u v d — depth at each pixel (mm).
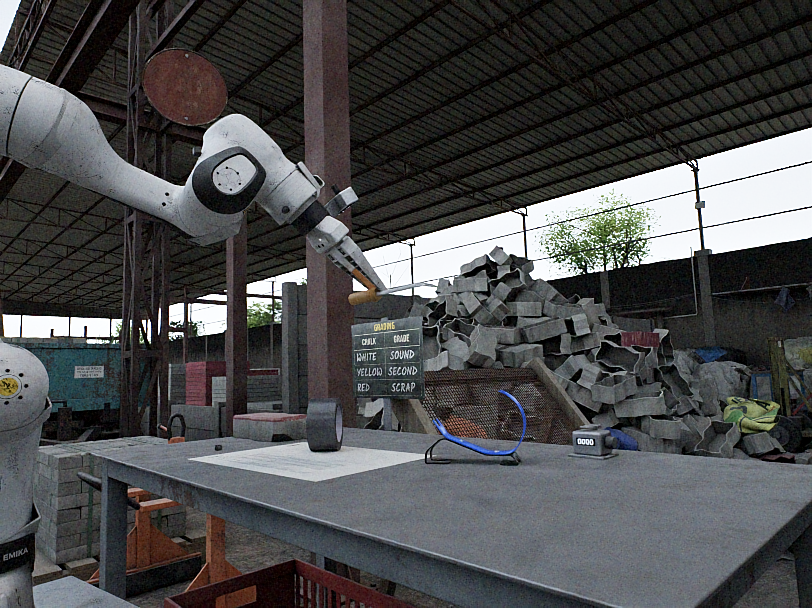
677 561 454
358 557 601
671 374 3960
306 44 2710
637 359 3593
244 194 806
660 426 3062
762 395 9484
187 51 4012
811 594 786
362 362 1628
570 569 444
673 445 3114
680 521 568
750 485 721
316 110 2616
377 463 990
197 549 2842
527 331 3714
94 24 3633
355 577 2432
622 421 3354
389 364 1543
